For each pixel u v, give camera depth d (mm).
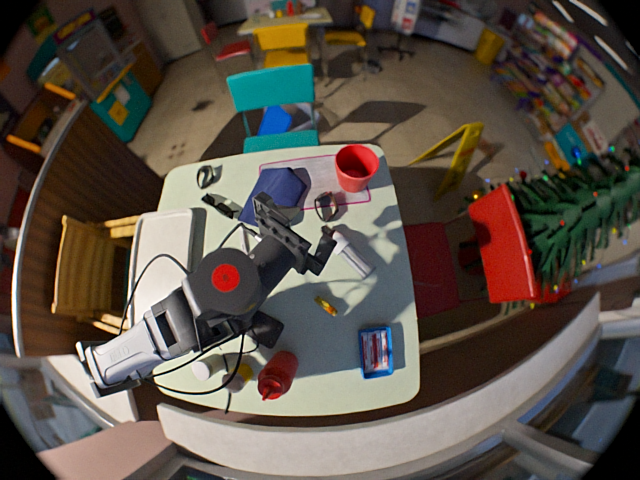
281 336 425
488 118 1730
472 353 738
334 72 1895
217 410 485
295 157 580
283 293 458
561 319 528
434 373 674
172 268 458
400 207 1330
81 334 360
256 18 1224
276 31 901
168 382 365
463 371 595
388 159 1462
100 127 505
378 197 534
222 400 362
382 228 506
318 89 1770
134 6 950
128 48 1169
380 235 500
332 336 424
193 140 1590
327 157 575
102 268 507
